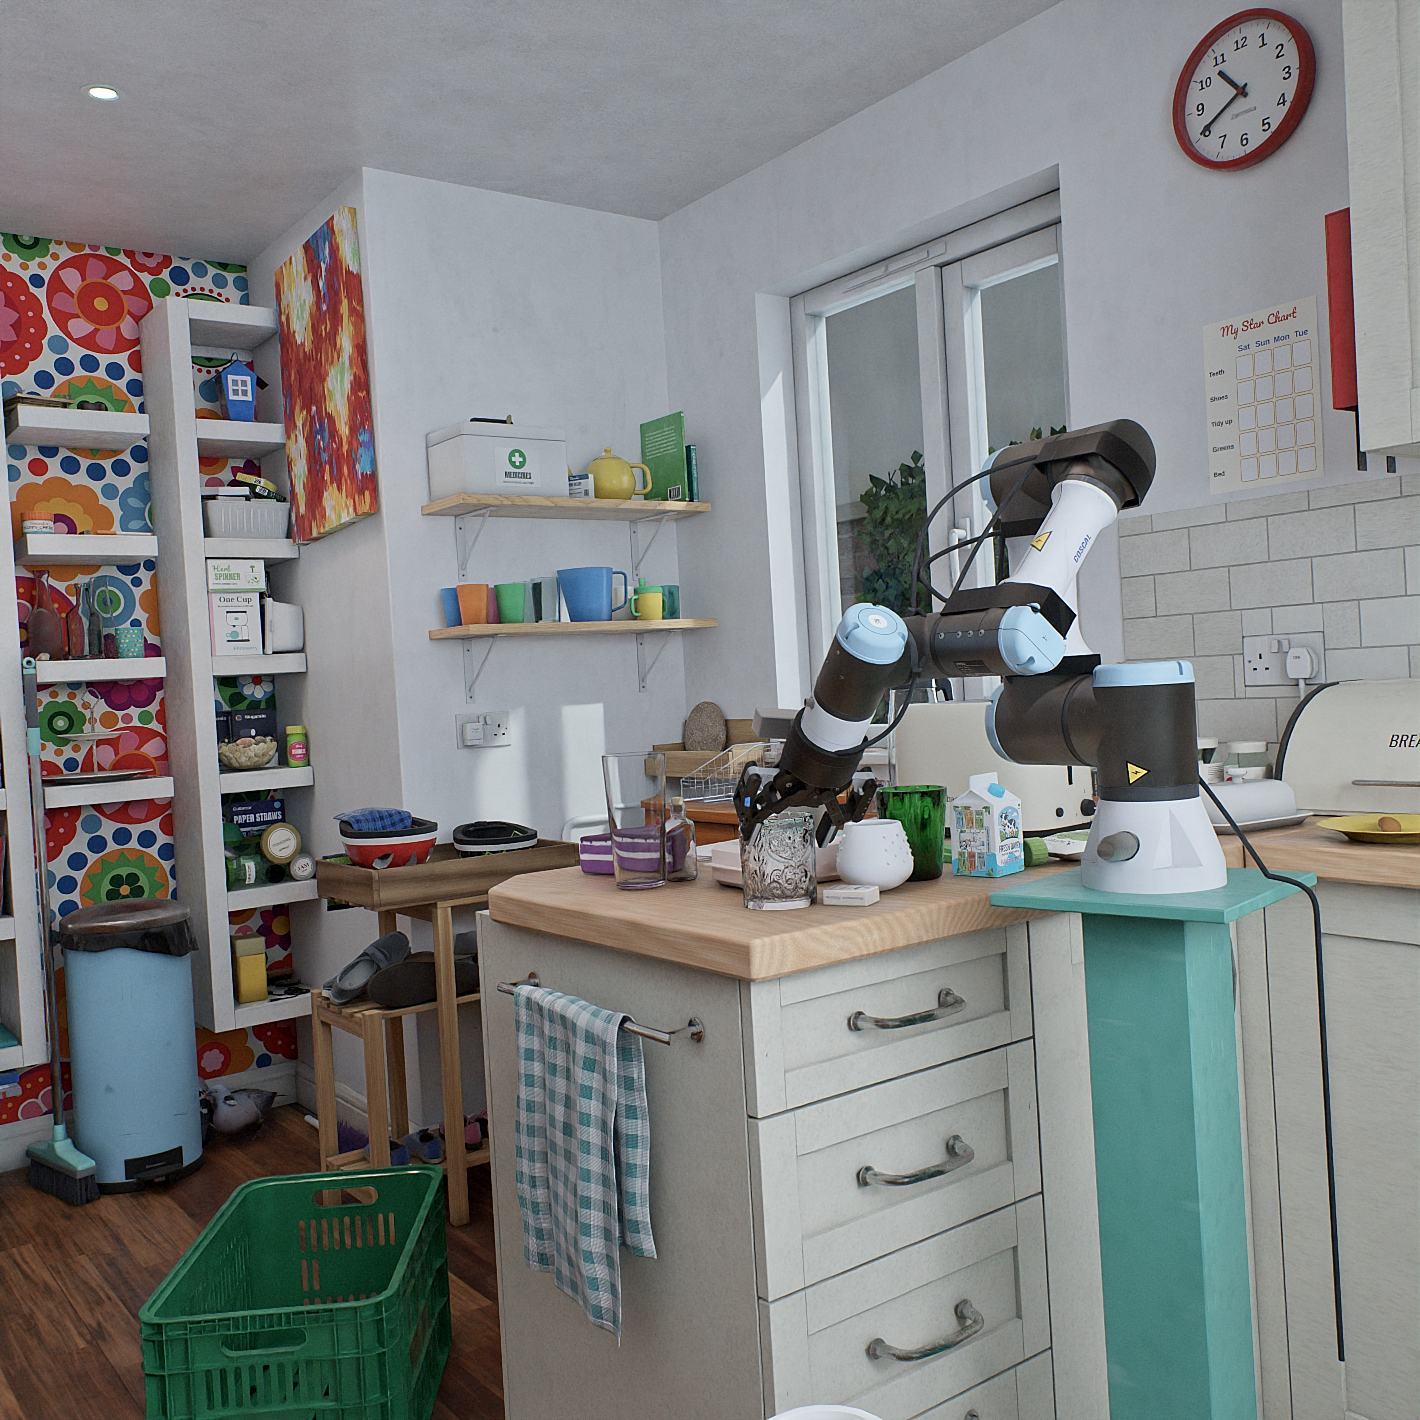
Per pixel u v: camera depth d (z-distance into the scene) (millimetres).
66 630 3617
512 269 3465
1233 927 1786
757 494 3456
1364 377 1864
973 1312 1455
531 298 3496
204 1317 1904
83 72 2691
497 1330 2463
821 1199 1371
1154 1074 1238
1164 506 2507
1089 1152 1618
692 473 3533
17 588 3550
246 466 3904
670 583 3736
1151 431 2521
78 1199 3212
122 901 3391
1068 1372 1575
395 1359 1965
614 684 3623
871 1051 1405
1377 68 1828
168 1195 3248
